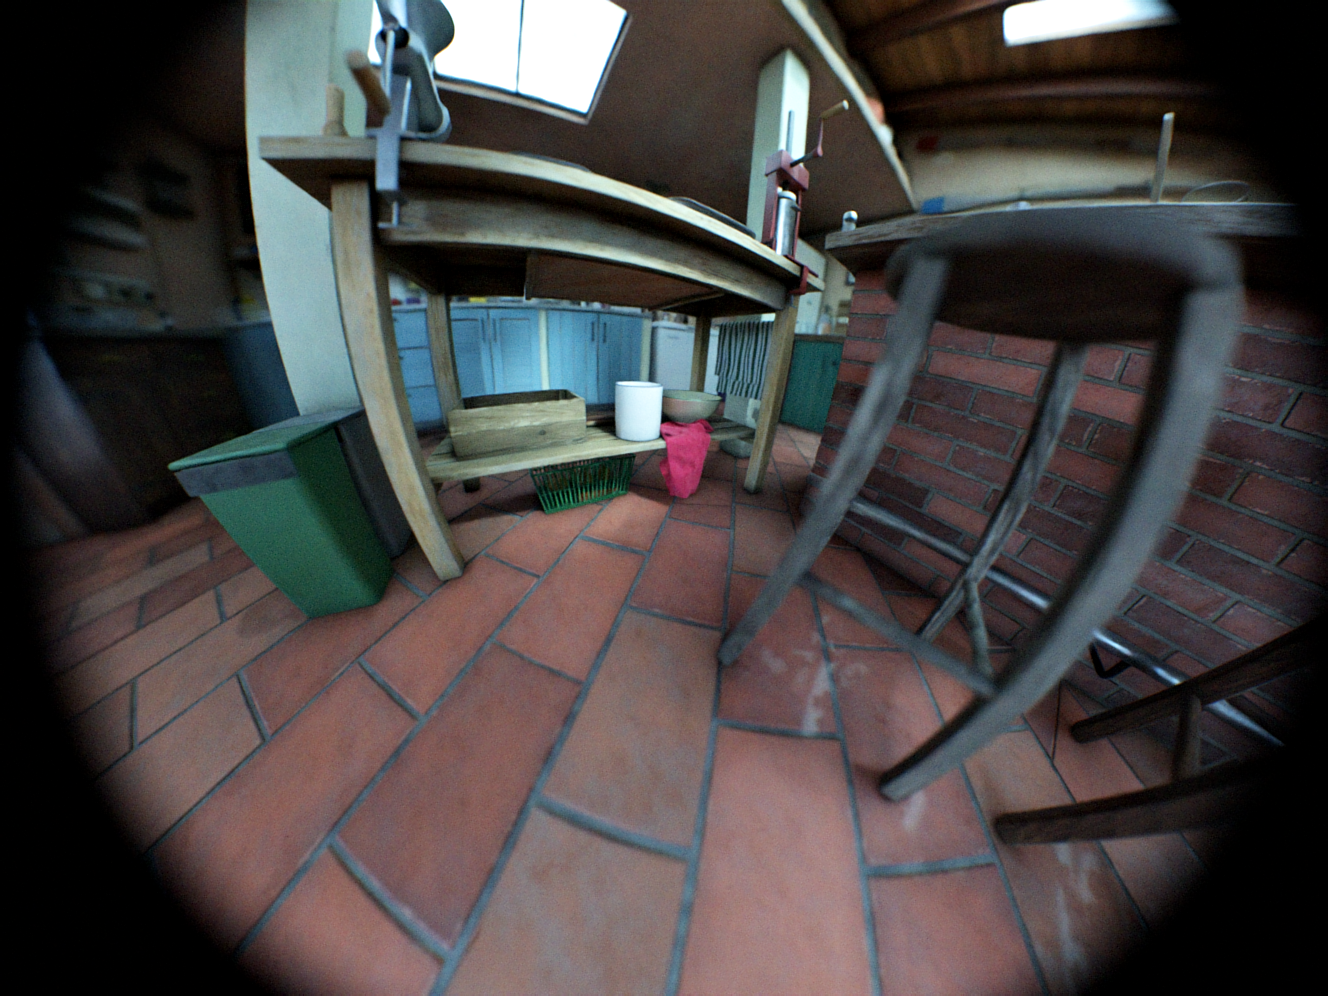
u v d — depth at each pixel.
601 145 1.210
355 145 0.125
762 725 0.317
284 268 0.239
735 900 0.120
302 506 0.249
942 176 1.078
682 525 0.820
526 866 0.130
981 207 0.975
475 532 0.665
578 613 0.491
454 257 0.513
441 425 1.538
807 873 0.136
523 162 0.249
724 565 0.667
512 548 0.634
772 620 0.510
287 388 0.811
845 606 0.258
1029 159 0.613
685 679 0.388
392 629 0.350
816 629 0.485
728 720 0.326
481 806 0.172
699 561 0.675
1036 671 0.110
